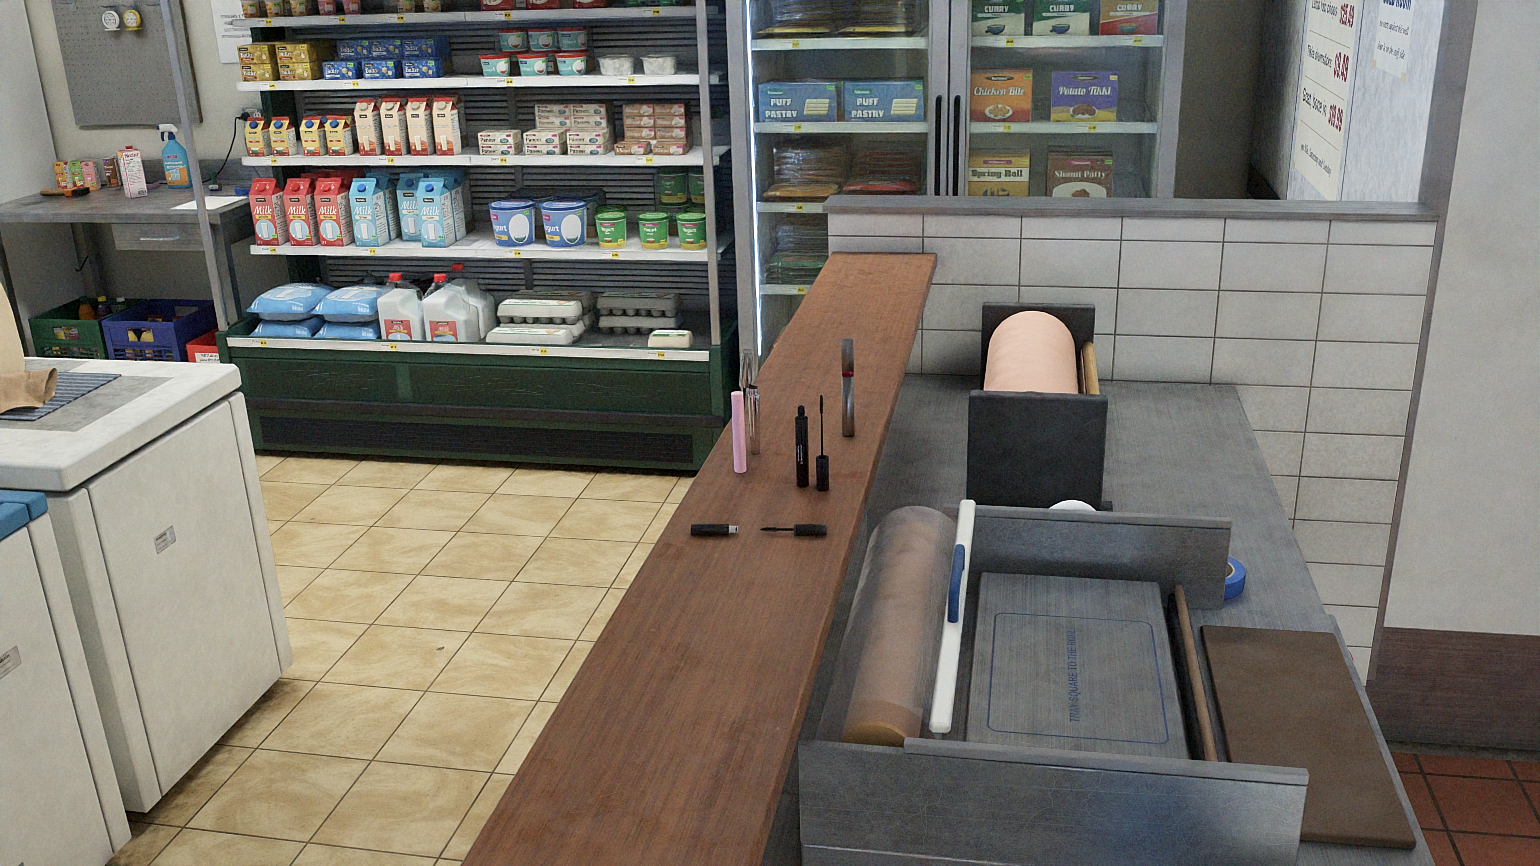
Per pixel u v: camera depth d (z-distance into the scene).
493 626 3.695
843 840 1.275
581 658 3.521
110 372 3.101
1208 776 1.174
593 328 4.985
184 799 2.985
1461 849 2.690
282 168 5.096
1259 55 4.604
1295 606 1.858
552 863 0.991
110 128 5.556
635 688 1.216
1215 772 1.171
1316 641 1.583
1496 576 2.868
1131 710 1.394
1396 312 2.611
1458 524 2.843
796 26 4.228
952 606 1.391
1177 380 2.746
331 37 5.042
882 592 1.535
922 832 1.254
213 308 5.414
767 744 1.127
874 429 1.809
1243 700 1.471
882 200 2.780
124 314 5.340
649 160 4.533
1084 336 2.597
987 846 1.246
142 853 2.809
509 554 4.116
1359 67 3.191
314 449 4.888
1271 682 1.503
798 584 1.396
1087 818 1.214
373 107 4.712
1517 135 2.542
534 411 4.628
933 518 1.715
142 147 5.560
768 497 1.608
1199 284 2.666
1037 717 1.388
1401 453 2.711
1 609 2.384
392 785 3.018
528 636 3.638
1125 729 1.362
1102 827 1.214
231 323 5.055
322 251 4.851
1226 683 1.505
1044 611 1.598
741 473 1.680
